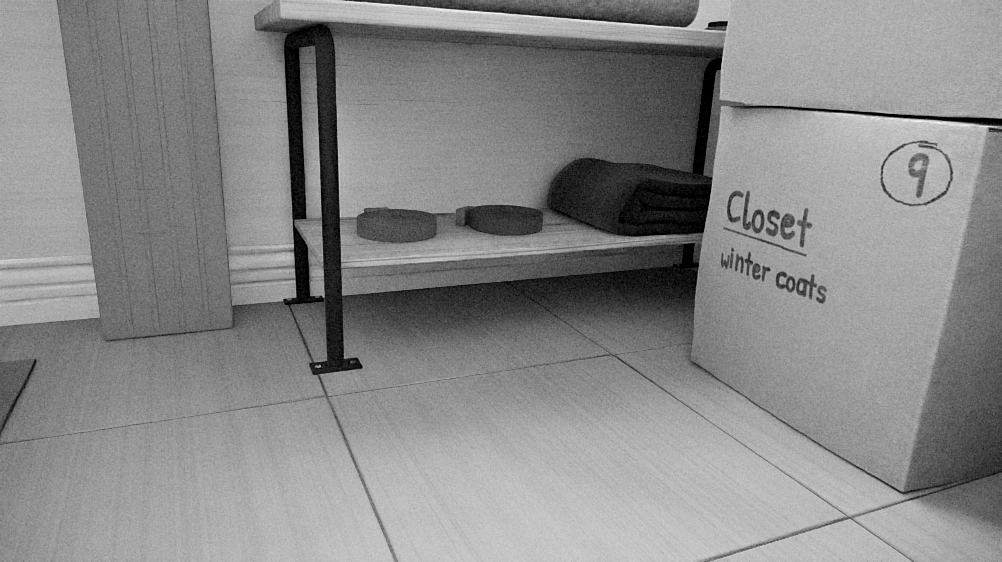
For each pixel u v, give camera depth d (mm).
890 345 661
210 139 933
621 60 1294
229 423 750
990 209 590
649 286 1313
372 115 1137
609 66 1288
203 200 951
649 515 620
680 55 1298
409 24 801
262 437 724
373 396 826
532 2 908
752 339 837
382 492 638
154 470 658
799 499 653
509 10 917
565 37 886
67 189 991
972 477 703
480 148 1230
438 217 1159
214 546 557
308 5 752
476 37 958
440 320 1087
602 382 888
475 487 652
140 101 887
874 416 684
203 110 920
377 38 1106
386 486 648
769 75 771
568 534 590
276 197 1111
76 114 863
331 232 839
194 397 804
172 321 979
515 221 1041
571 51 1248
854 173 683
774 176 782
